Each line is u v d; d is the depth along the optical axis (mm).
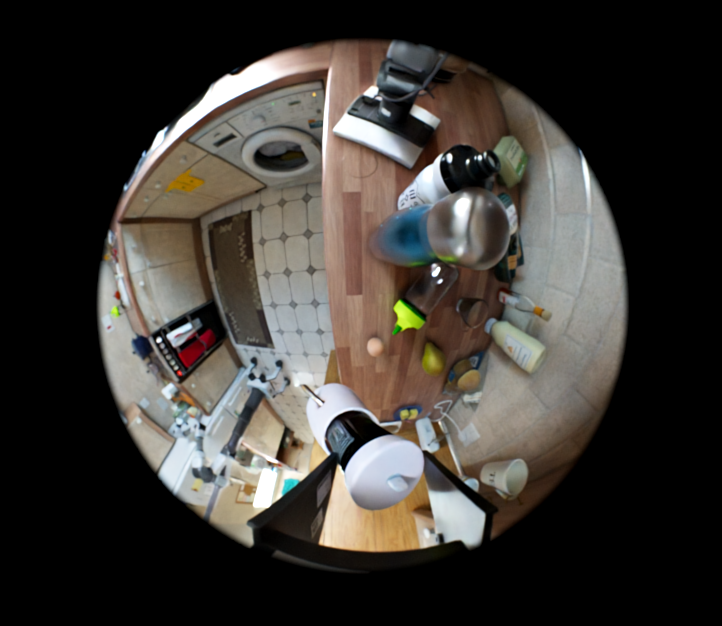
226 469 407
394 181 226
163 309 514
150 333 373
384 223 135
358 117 145
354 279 304
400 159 195
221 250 984
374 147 186
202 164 242
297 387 1753
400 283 312
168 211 364
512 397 271
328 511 255
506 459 185
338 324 344
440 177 99
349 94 119
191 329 744
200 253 917
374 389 454
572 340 118
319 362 1562
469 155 71
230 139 214
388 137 171
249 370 1336
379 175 220
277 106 160
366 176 220
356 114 138
